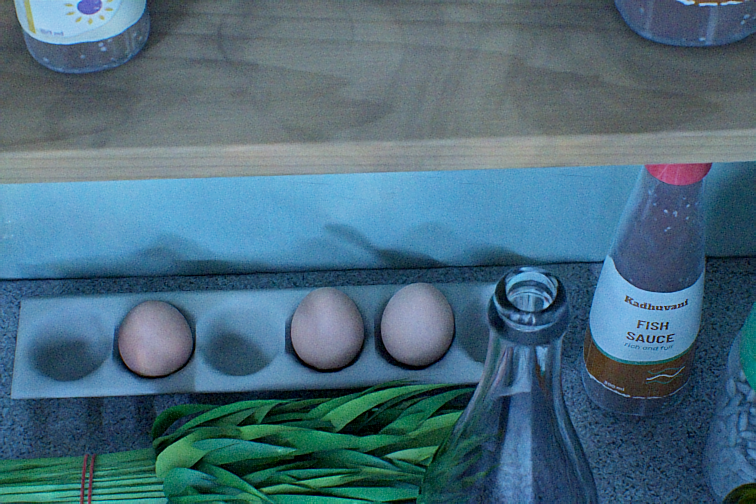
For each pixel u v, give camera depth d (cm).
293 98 63.3
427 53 64.5
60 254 102.8
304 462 90.9
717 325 101.6
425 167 63.1
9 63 64.5
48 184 97.4
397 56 64.5
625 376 94.2
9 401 99.1
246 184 98.0
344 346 96.7
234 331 100.6
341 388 96.6
